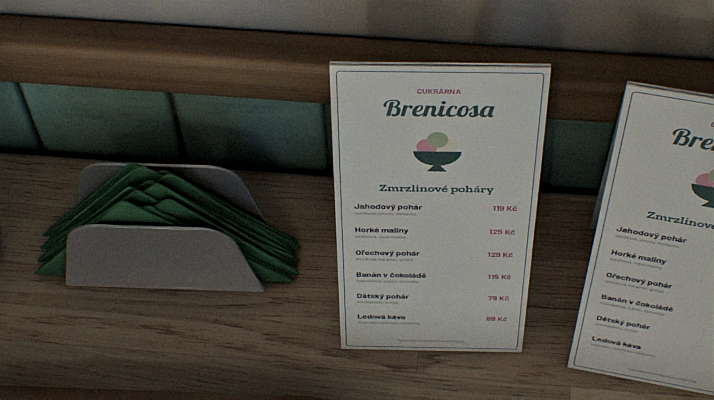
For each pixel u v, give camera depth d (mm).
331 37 770
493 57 758
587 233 828
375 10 753
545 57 757
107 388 780
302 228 836
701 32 740
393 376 780
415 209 708
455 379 777
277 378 781
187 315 805
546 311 800
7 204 851
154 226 757
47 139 873
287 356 788
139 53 768
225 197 803
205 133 848
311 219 839
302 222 838
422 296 755
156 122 844
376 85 651
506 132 669
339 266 741
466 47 763
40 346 796
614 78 748
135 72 778
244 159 868
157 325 802
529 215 708
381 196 702
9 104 844
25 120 858
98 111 841
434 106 659
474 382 776
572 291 807
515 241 722
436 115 663
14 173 864
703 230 684
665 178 666
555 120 799
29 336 800
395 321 771
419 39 770
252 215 819
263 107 819
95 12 780
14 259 829
